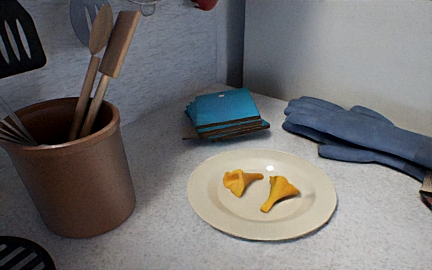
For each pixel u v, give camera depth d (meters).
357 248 0.396
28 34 0.406
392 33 0.597
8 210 0.458
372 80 0.660
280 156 0.534
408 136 0.526
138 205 0.464
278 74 0.784
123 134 0.631
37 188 0.360
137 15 0.364
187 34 0.697
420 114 0.638
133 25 0.365
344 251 0.392
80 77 0.546
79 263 0.382
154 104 0.701
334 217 0.440
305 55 0.719
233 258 0.386
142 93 0.663
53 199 0.367
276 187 0.452
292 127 0.601
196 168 0.508
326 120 0.546
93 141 0.339
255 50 0.788
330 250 0.394
